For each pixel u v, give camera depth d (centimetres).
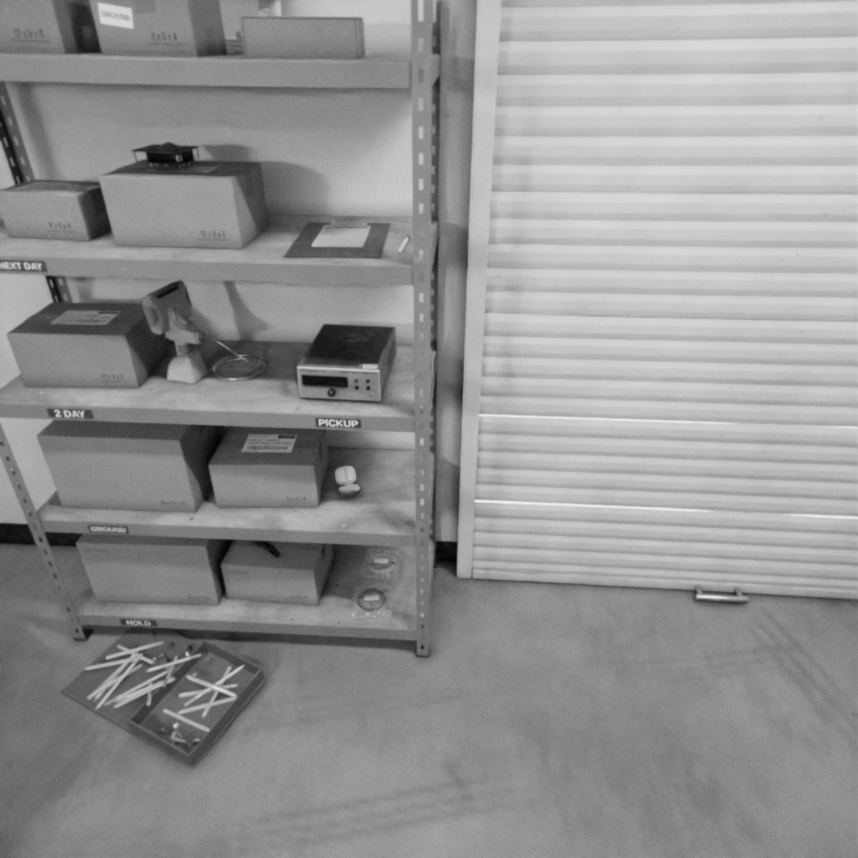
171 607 218.5
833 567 233.9
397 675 209.6
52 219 161.4
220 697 201.2
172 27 136.4
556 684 206.9
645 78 162.3
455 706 200.1
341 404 174.2
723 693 204.6
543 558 240.5
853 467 213.2
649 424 209.7
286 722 195.6
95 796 177.6
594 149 170.8
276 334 208.7
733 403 205.0
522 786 179.4
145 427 190.4
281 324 206.7
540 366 202.1
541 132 169.8
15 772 183.6
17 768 184.5
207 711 195.8
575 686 206.3
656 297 189.7
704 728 194.5
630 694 204.0
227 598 221.9
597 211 177.9
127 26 137.5
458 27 162.2
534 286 190.0
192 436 193.0
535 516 230.6
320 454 202.4
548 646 219.5
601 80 162.9
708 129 166.9
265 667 212.3
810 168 170.6
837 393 200.5
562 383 204.9
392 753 187.3
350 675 209.6
